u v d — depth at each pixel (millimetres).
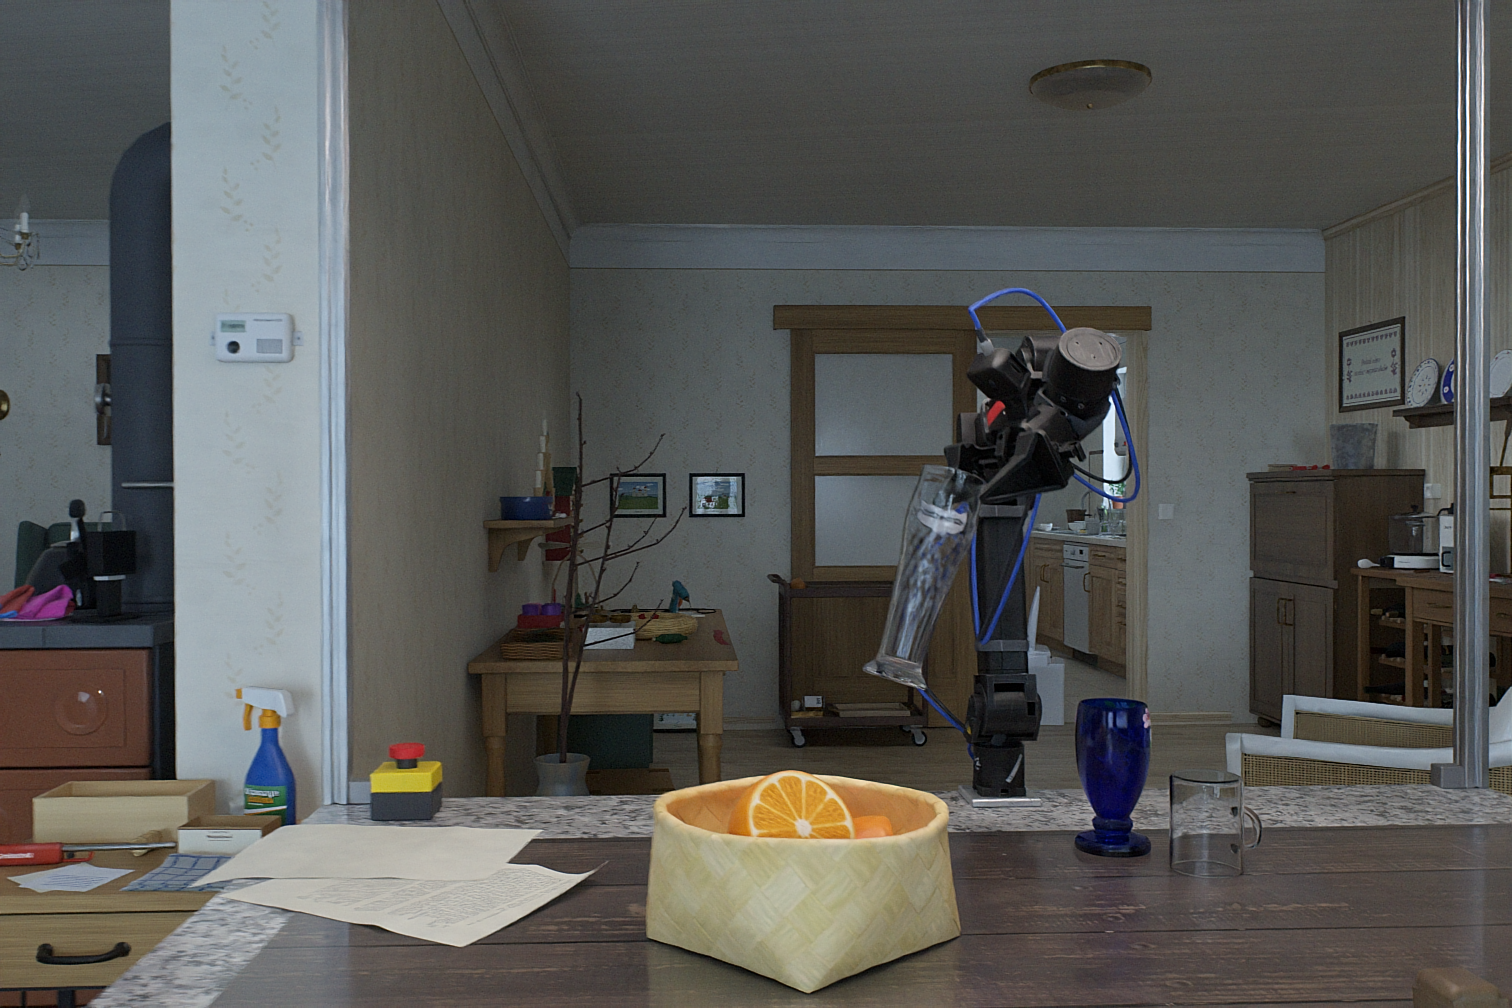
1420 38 4051
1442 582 5061
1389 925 1142
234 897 1238
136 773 2418
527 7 3771
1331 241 6959
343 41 1603
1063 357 1301
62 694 2404
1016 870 1313
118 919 1812
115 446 2628
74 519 2758
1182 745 6411
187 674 2234
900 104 4718
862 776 5726
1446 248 5913
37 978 1807
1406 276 6240
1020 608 1598
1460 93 1689
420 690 2918
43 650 2409
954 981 1014
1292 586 6480
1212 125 4999
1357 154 5432
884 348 6868
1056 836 1443
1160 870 1311
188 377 2230
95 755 2414
